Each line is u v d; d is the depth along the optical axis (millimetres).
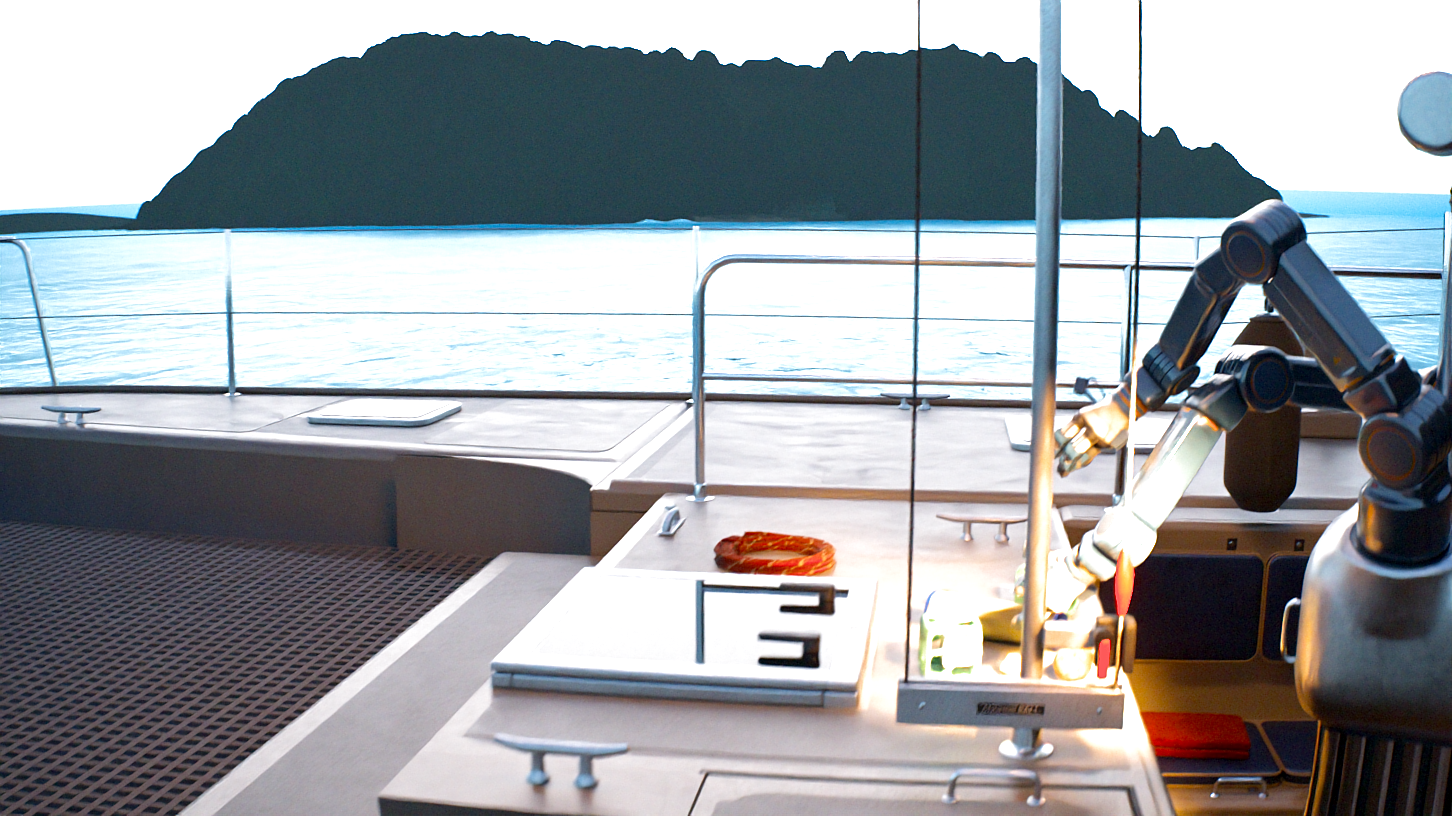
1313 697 1942
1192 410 2022
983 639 2447
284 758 2298
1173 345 2094
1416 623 1837
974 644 2216
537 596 3320
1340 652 1902
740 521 3353
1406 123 1849
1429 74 1825
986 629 2427
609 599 2733
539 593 3345
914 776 1857
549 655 2408
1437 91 1820
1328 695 1921
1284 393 2022
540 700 2139
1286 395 2023
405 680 2713
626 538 3184
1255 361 2009
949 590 2651
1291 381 2024
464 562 4084
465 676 2747
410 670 2773
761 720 2066
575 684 2175
